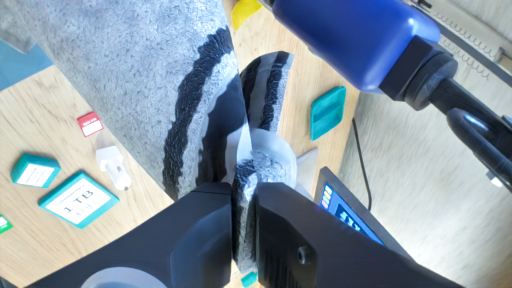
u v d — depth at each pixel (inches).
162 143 6.10
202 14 6.20
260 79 7.16
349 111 33.87
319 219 4.25
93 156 19.76
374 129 35.43
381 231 23.76
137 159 6.69
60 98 16.29
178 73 5.93
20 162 16.90
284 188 5.20
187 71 5.87
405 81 6.73
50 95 15.89
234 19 17.74
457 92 6.45
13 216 19.03
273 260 4.56
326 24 7.39
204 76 5.78
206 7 6.29
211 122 5.66
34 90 15.26
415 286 2.99
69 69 7.09
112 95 6.50
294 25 7.91
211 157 5.68
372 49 6.80
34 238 21.08
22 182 17.22
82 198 20.87
